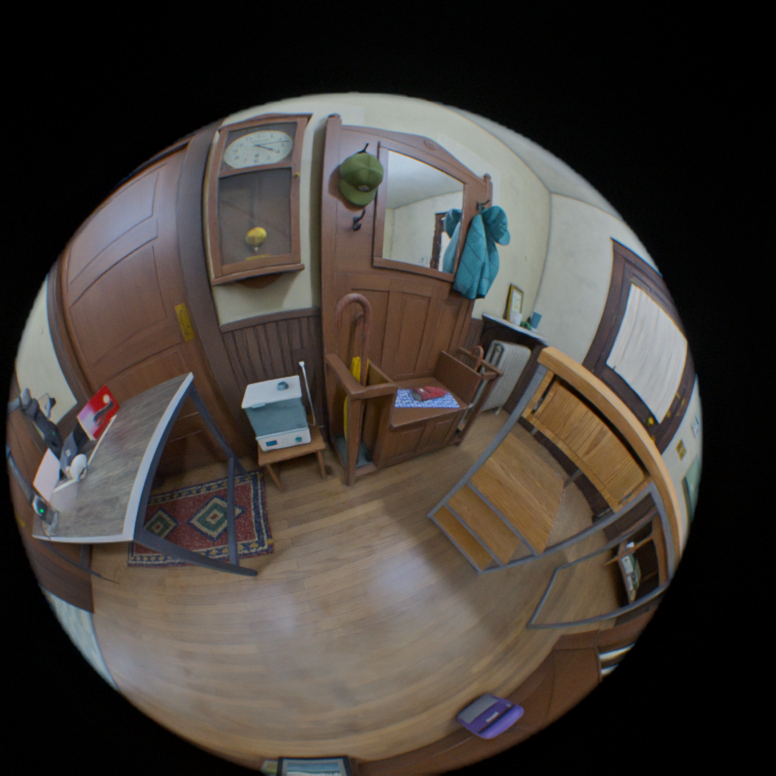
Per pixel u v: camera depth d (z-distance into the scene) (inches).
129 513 7.71
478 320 40.02
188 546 29.20
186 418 33.37
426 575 29.88
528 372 54.63
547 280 30.06
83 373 10.96
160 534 28.98
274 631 21.21
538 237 18.81
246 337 26.56
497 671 11.31
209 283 17.46
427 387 39.66
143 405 17.22
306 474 45.92
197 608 20.40
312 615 24.41
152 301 15.00
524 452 28.47
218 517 35.56
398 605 26.07
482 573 27.49
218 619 20.23
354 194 12.46
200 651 13.52
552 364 10.63
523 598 22.24
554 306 33.19
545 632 13.53
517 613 20.19
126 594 13.83
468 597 25.58
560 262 20.63
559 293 28.58
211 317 21.25
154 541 9.68
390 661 18.15
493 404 59.45
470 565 30.30
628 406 17.10
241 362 29.27
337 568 31.10
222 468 45.34
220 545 31.18
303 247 19.52
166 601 18.58
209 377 30.34
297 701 10.64
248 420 38.22
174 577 23.31
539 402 13.85
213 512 36.19
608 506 25.08
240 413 36.16
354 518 38.58
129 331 15.24
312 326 29.94
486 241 19.01
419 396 39.60
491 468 25.92
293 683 13.79
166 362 23.67
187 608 19.56
